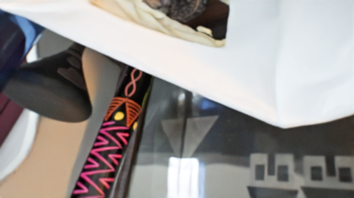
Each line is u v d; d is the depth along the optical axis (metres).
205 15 0.270
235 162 0.212
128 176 0.269
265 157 0.200
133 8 0.114
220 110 0.241
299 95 0.116
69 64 0.222
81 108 0.212
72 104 0.208
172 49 0.112
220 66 0.118
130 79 0.187
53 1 0.105
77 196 0.146
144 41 0.110
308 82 0.111
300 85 0.114
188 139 0.249
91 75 0.347
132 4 0.114
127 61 0.114
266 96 0.122
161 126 0.276
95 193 0.148
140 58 0.112
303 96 0.116
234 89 0.120
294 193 0.178
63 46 0.321
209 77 0.118
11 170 0.261
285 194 0.181
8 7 0.103
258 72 0.121
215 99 0.124
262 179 0.194
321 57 0.111
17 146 0.638
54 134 0.298
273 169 0.193
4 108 0.712
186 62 0.115
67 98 0.201
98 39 0.109
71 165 0.308
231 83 0.119
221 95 0.121
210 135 0.236
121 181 0.267
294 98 0.118
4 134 0.702
